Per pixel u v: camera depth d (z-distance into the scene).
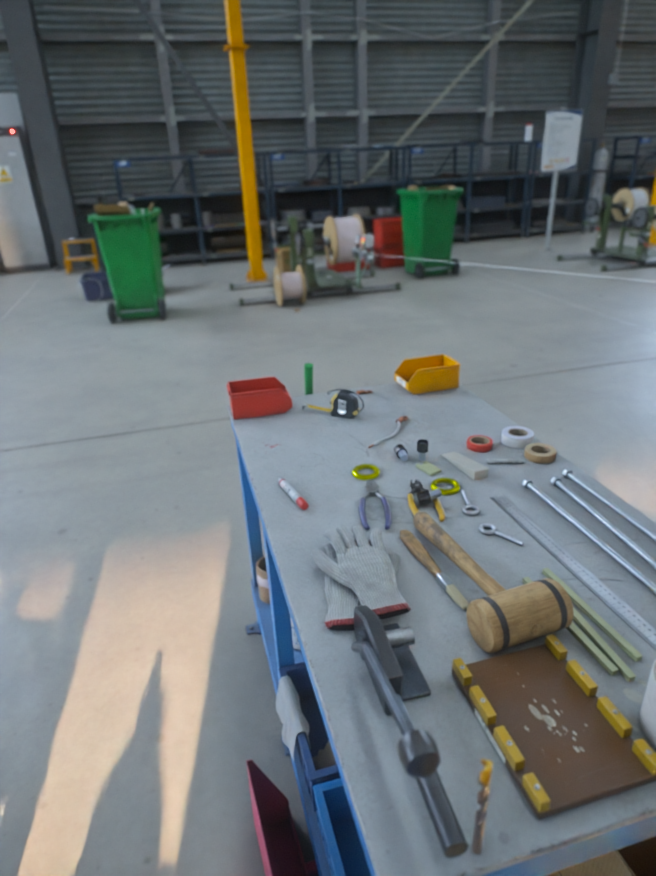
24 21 7.707
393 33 9.608
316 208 9.588
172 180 9.631
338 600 0.901
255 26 9.069
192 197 9.039
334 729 0.714
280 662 1.430
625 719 0.680
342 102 9.825
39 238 8.881
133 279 5.762
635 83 10.987
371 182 9.189
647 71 10.948
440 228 7.113
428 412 1.565
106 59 8.747
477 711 0.717
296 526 1.109
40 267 9.071
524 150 10.962
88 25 8.528
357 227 6.232
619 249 7.658
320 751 1.297
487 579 0.886
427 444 1.303
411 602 0.910
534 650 0.798
